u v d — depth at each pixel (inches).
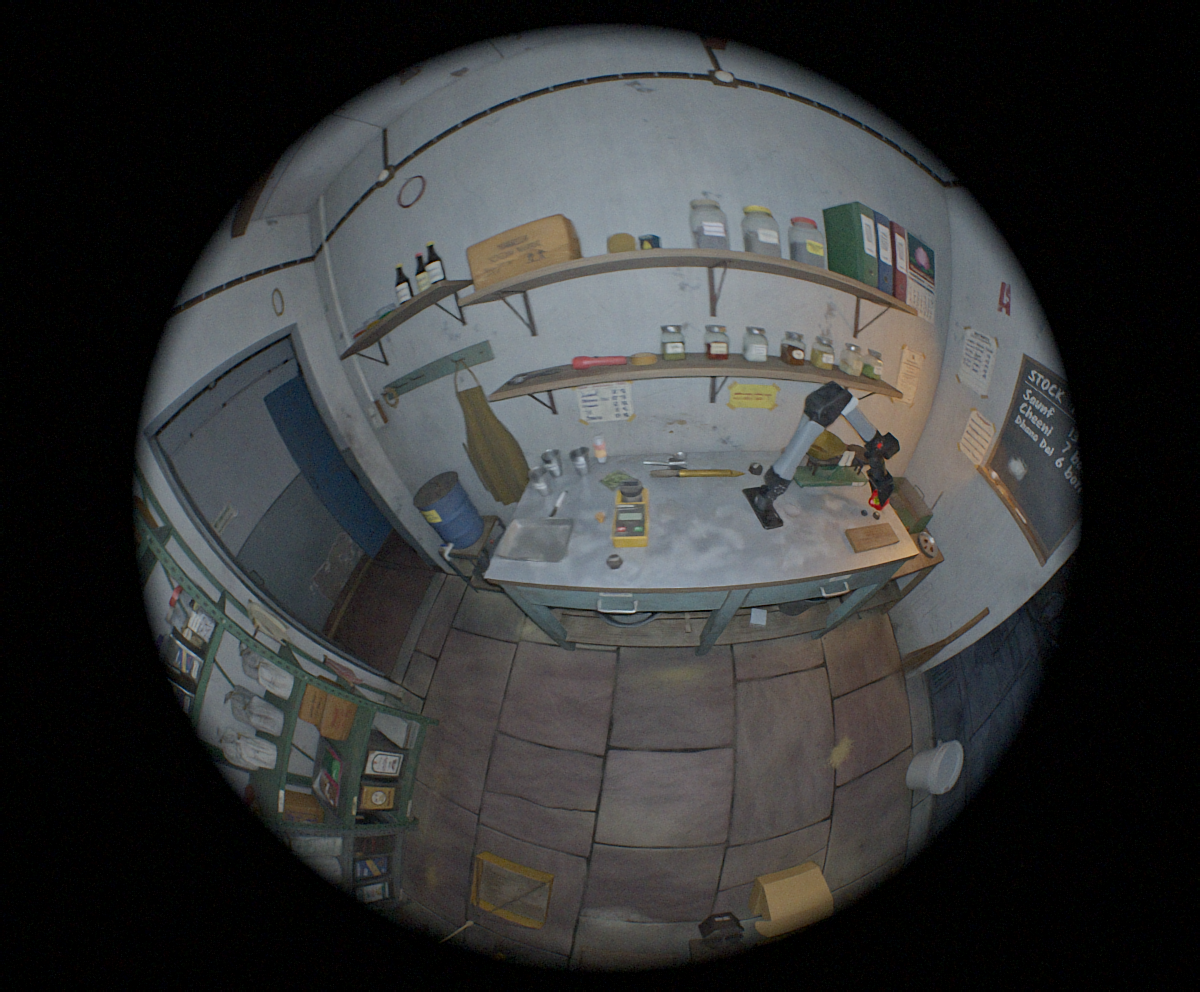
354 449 40.51
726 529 28.79
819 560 22.73
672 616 46.86
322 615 51.37
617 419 39.68
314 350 24.18
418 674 46.17
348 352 24.44
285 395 35.82
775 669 39.03
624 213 18.78
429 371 34.78
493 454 44.19
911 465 31.95
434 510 42.95
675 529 30.17
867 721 20.98
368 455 44.79
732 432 38.47
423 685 43.96
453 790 24.02
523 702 42.36
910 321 15.26
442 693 42.94
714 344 24.55
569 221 17.09
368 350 31.48
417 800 18.93
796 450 22.76
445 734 34.91
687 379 33.91
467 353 32.79
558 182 15.41
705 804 21.57
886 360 22.27
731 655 44.29
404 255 20.22
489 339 32.05
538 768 30.98
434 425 43.47
